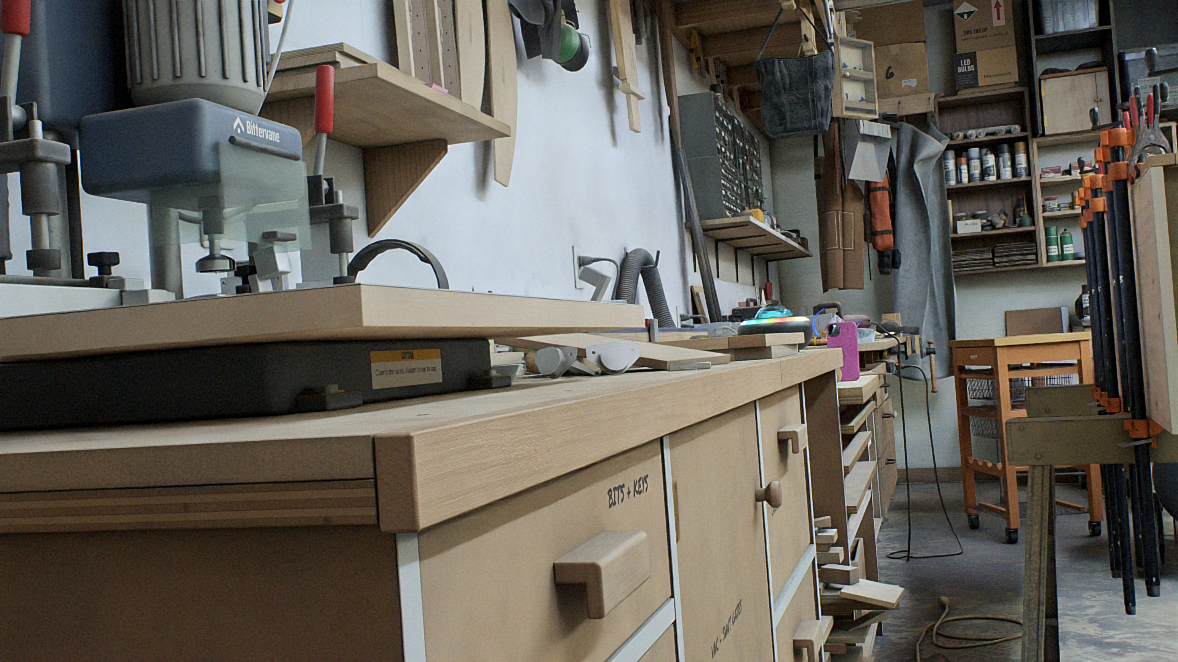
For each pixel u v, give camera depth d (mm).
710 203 4345
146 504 500
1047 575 2468
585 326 1000
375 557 477
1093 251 3053
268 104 1528
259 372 762
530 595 622
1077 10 6038
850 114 4548
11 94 779
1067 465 4741
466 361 1065
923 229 6198
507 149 2426
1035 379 4676
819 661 1879
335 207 1148
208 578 502
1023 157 6257
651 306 3550
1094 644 3109
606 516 770
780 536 1562
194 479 493
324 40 1807
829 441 2502
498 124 1829
